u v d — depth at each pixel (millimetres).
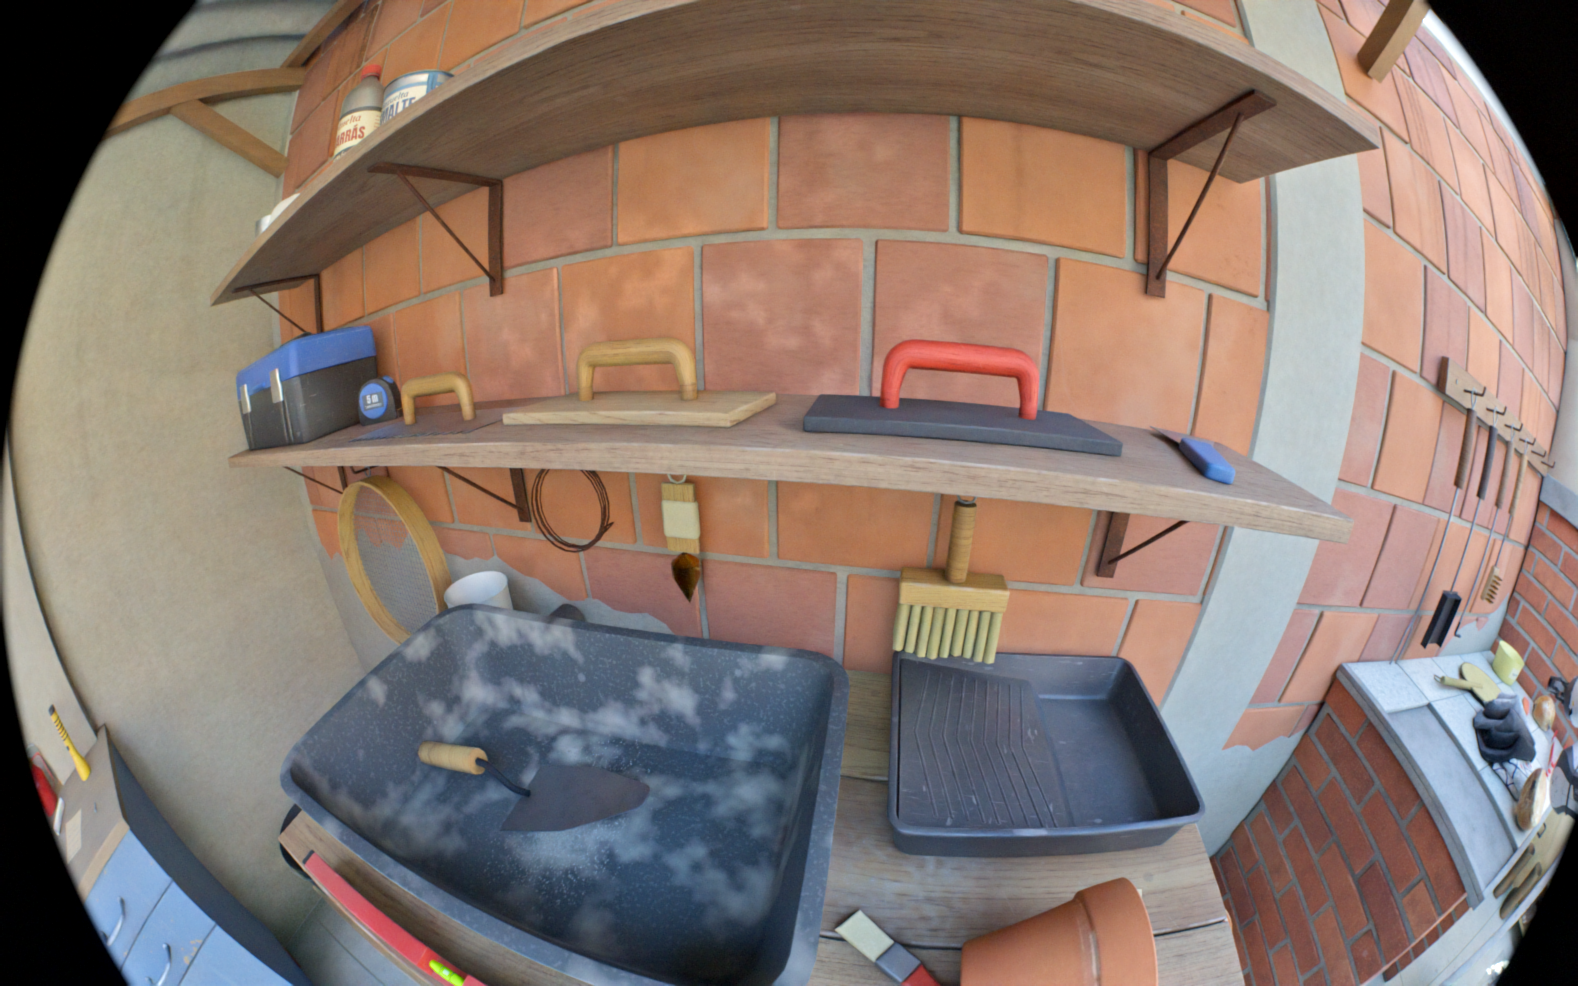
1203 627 558
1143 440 409
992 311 473
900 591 566
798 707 509
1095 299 440
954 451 320
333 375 499
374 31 337
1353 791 408
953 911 357
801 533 621
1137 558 548
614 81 293
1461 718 282
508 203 498
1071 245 423
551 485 663
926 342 373
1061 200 404
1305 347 381
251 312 575
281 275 467
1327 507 262
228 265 454
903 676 589
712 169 455
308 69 353
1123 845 378
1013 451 328
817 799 343
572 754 508
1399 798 294
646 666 528
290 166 476
